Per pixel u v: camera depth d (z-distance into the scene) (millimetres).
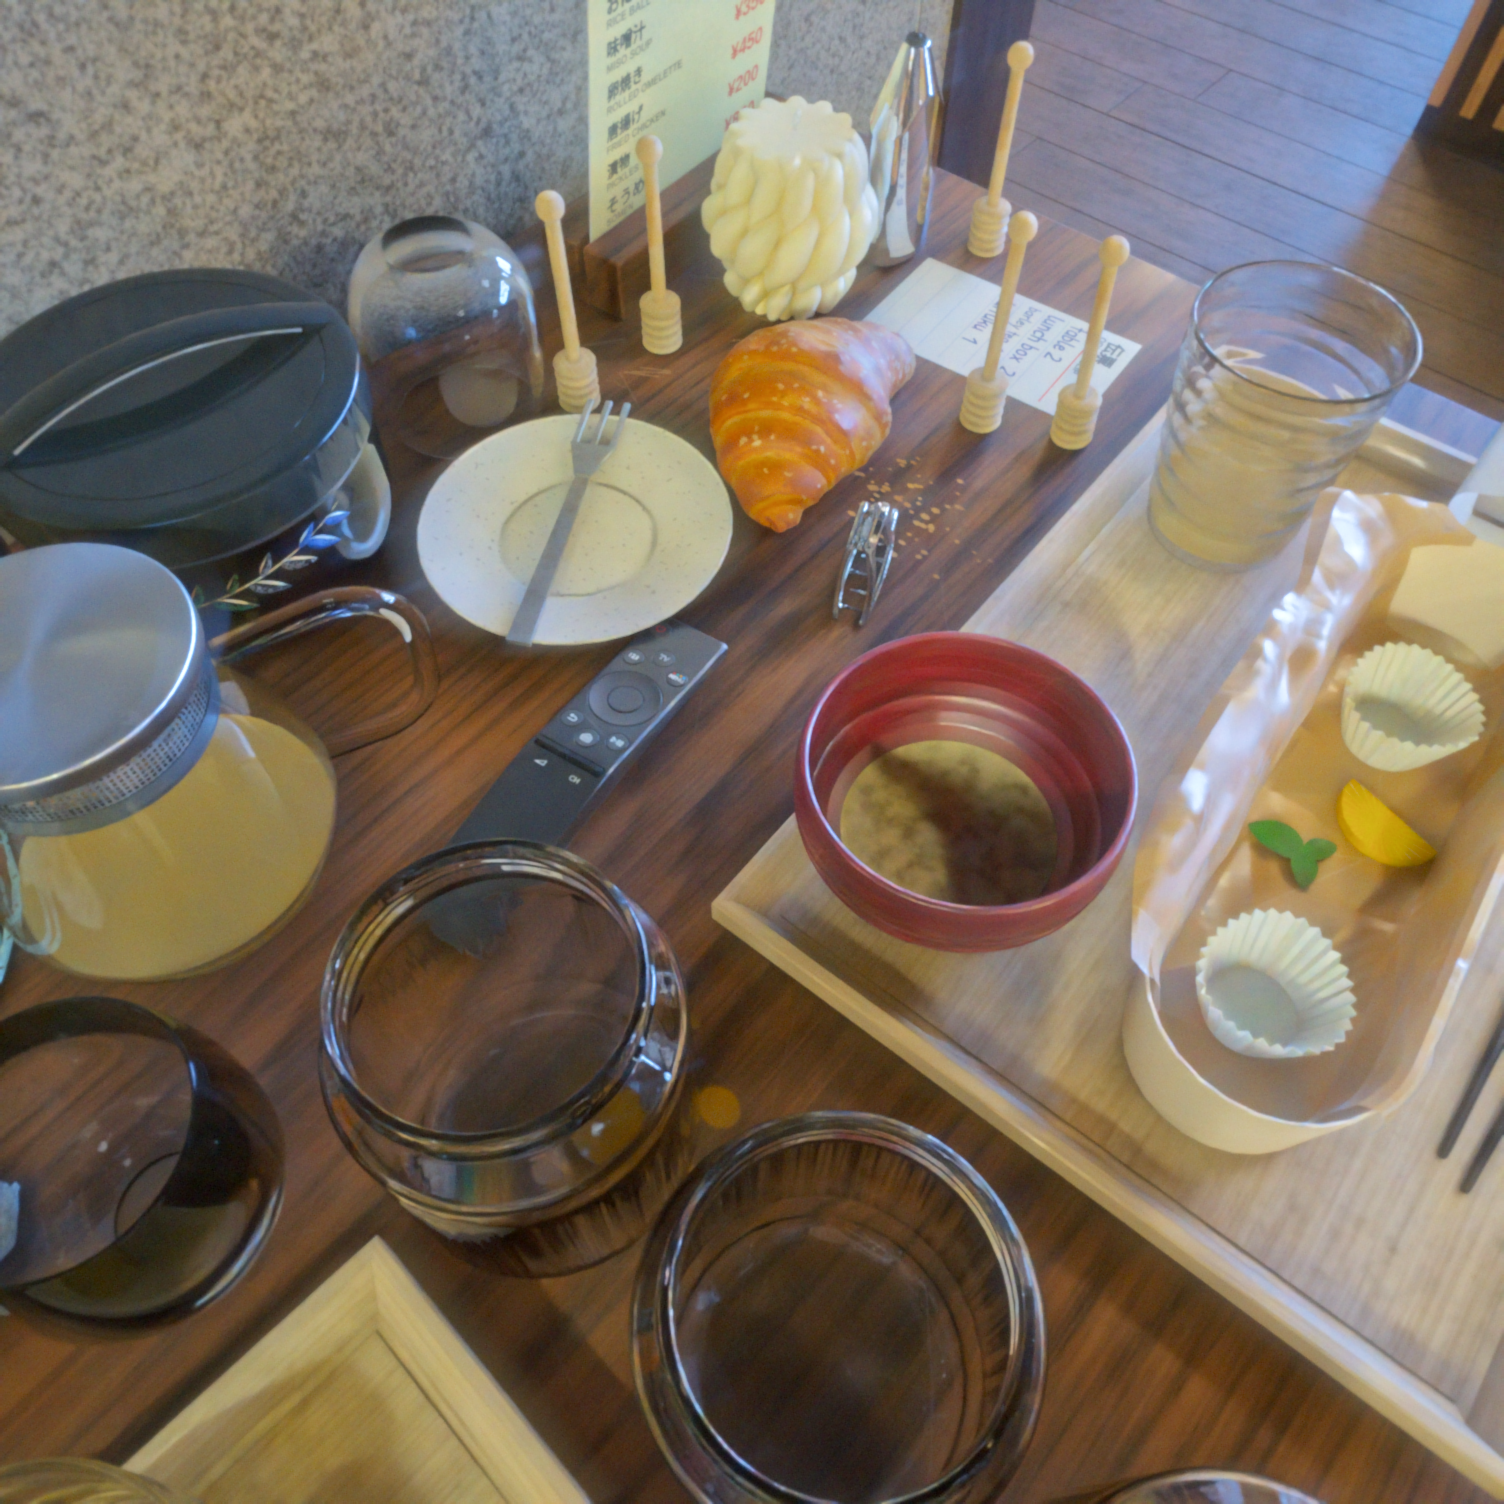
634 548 540
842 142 576
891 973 427
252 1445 347
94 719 345
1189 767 396
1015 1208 389
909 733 454
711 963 436
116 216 532
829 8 826
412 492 567
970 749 453
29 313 526
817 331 557
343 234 627
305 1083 411
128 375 423
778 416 535
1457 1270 373
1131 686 498
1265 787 464
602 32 536
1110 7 2259
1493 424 596
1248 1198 385
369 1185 392
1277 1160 392
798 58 830
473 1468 343
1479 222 1882
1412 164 1972
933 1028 417
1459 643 506
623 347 626
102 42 489
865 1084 411
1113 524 550
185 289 470
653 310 602
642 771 481
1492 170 1963
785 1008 426
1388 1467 349
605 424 571
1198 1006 416
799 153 570
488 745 488
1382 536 468
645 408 600
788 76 832
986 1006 421
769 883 438
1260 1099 398
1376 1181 388
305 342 453
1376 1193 386
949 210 695
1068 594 526
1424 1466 350
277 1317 370
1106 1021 418
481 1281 376
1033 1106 402
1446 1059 411
